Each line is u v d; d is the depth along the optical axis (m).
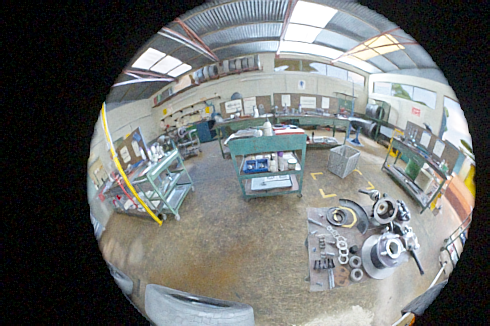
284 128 1.187
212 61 2.281
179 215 1.281
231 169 2.215
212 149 3.263
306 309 0.536
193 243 0.988
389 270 0.319
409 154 1.236
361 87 3.536
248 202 1.530
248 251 1.001
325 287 0.364
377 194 0.754
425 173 1.140
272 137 0.992
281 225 1.248
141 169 0.845
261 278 0.788
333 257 0.483
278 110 2.660
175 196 1.393
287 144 1.060
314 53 2.509
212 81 2.956
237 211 1.407
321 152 2.708
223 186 1.805
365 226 0.596
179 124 3.661
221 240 1.074
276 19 0.835
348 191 1.619
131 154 0.814
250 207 1.461
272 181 1.628
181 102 3.078
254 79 3.284
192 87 2.765
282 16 0.722
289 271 0.842
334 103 2.604
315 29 1.140
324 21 0.738
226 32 1.012
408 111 1.974
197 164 2.523
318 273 0.427
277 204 1.495
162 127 3.417
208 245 1.004
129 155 0.801
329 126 4.723
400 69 1.281
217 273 0.775
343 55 2.105
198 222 1.231
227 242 1.063
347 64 2.746
